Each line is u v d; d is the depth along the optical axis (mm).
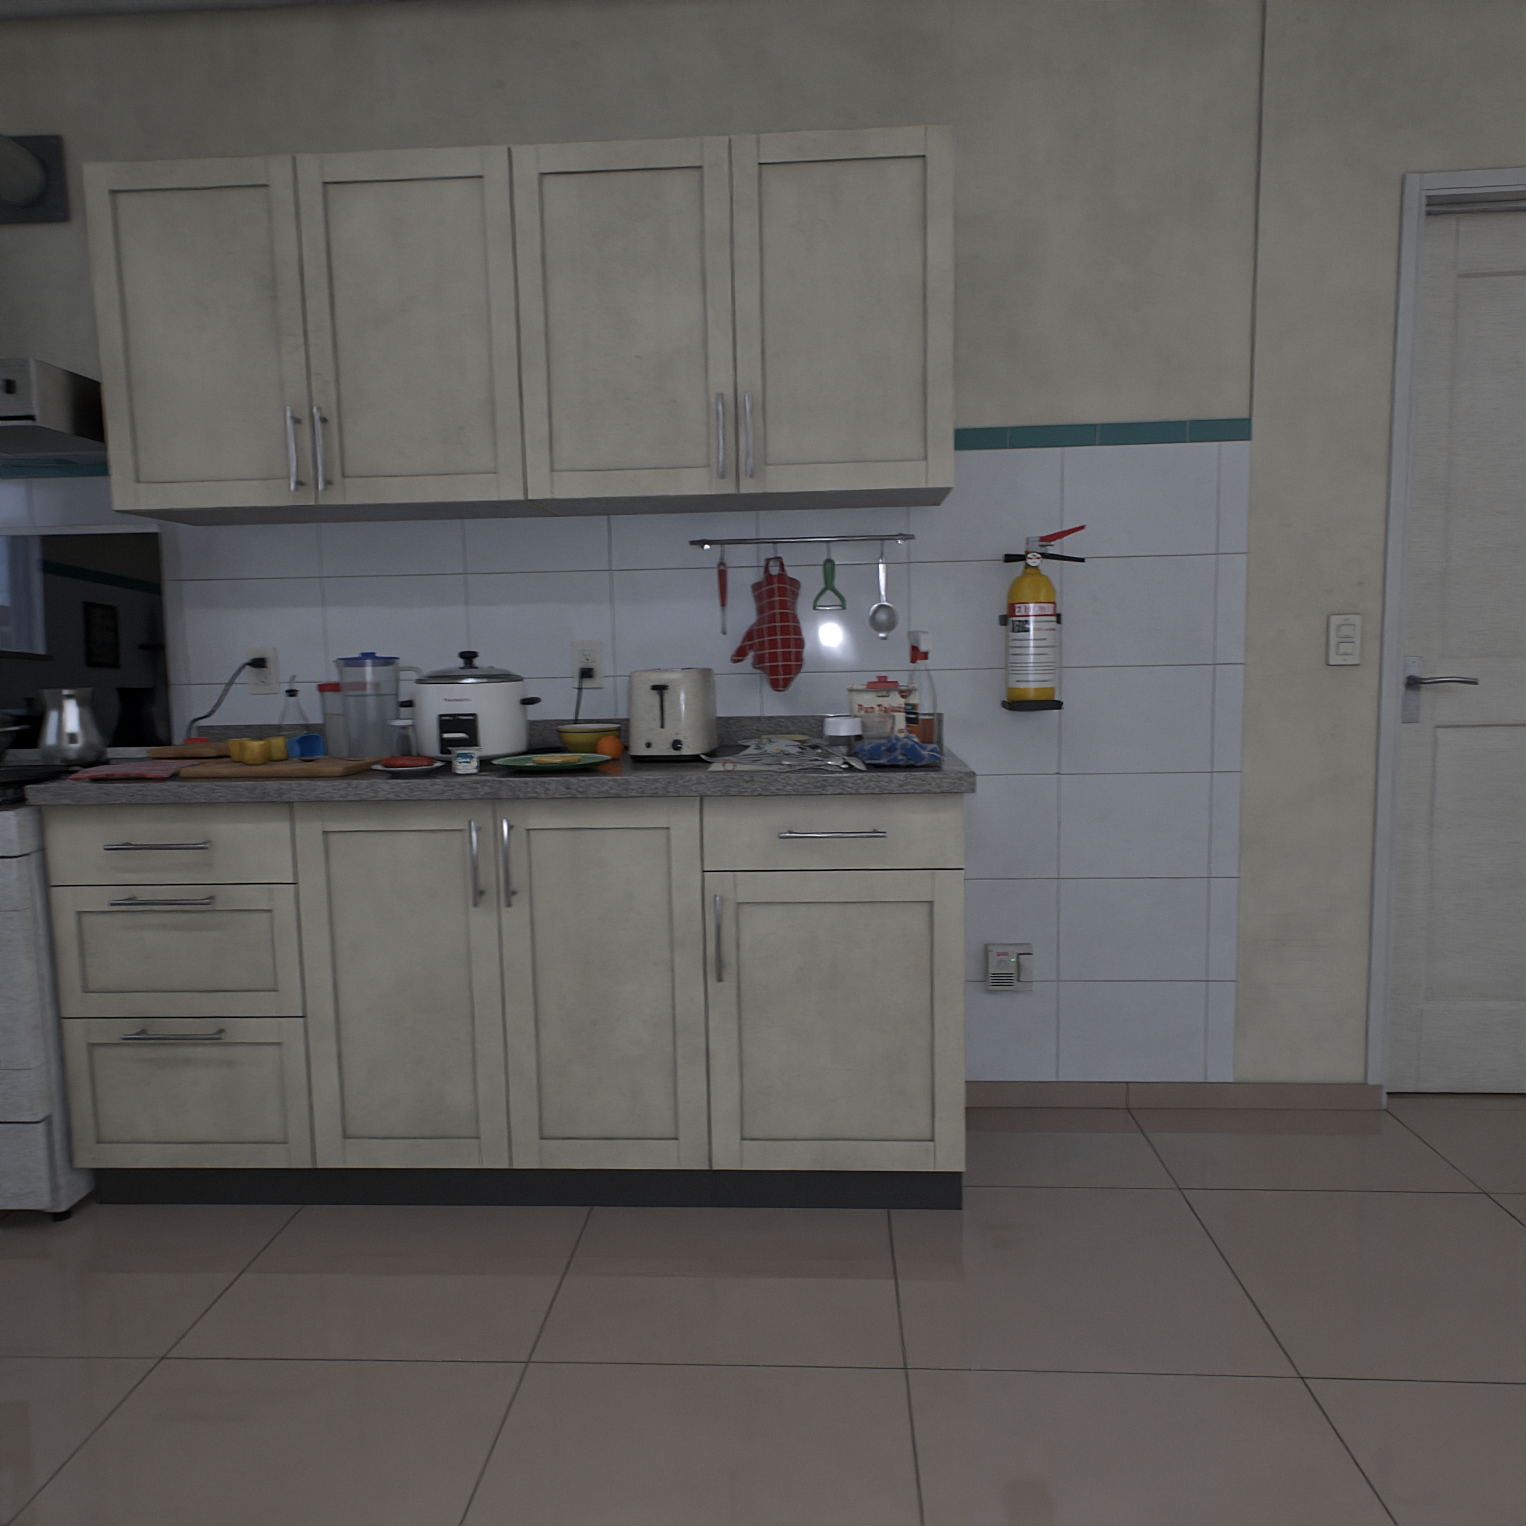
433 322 2357
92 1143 2318
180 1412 1742
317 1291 2057
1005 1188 2380
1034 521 2635
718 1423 1686
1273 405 2576
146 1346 1910
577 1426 1687
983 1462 1596
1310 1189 2353
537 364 2346
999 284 2588
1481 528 2661
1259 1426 1659
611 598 2714
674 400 2346
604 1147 2255
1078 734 2684
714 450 2345
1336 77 2493
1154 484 2610
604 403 2355
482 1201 2352
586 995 2230
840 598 2619
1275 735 2657
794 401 2332
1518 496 2648
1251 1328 1891
